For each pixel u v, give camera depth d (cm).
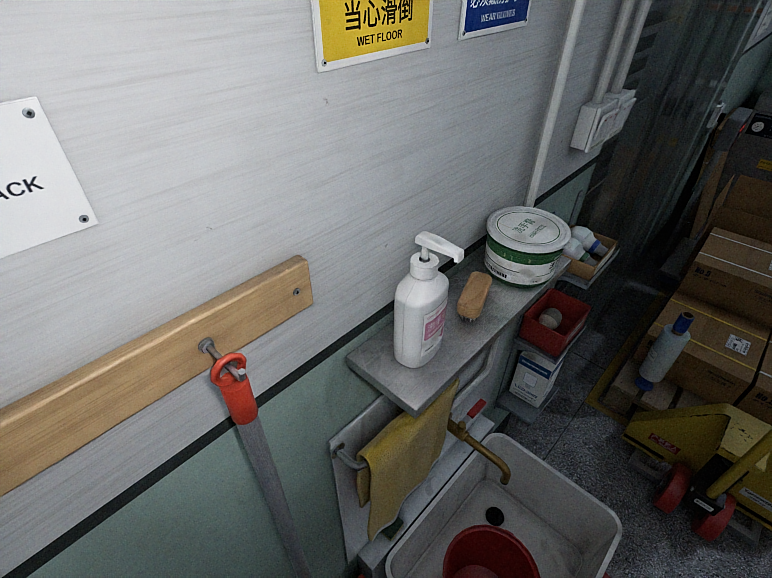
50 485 34.4
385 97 42.5
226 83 30.4
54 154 24.6
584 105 81.2
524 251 64.9
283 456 58.8
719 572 140.0
